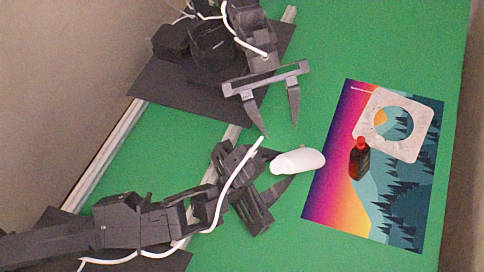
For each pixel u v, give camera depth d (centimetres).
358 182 118.8
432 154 124.1
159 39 138.7
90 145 201.1
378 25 154.8
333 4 161.2
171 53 138.6
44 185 179.4
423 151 124.7
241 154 66.0
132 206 65.7
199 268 105.2
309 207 114.5
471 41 215.8
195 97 131.4
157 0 227.2
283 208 114.3
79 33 180.3
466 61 218.6
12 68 153.7
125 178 119.1
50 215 109.3
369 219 112.7
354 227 111.4
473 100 167.0
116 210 63.2
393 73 141.8
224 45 133.8
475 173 131.2
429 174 120.4
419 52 147.3
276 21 150.9
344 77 140.7
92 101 196.3
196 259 106.5
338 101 134.9
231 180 65.0
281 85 138.5
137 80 135.1
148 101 130.9
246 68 138.3
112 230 63.1
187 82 134.8
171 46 136.9
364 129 128.6
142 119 130.6
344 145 125.7
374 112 132.0
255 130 128.5
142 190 117.1
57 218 108.9
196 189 67.7
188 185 118.0
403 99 135.2
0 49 147.8
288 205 114.8
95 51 191.5
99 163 118.6
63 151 185.6
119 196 65.4
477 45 190.1
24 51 157.0
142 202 64.6
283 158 77.9
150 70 137.5
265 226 69.0
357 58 145.5
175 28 141.6
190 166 121.4
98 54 193.7
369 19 156.6
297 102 79.8
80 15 178.8
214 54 131.6
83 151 197.5
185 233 65.7
